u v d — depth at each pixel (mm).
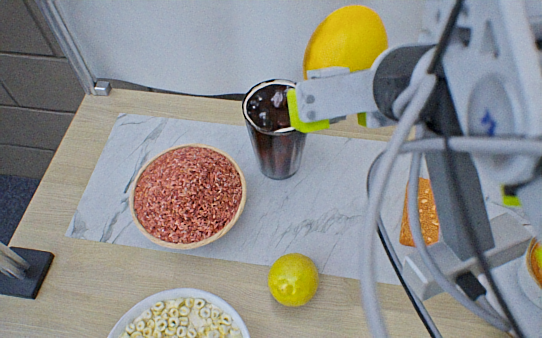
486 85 170
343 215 606
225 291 556
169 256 584
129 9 618
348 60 375
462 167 294
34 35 966
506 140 156
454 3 187
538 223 167
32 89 1132
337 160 656
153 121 708
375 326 147
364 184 632
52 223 616
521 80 151
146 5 605
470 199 299
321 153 663
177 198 528
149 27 637
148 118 711
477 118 179
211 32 630
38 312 550
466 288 301
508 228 320
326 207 614
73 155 679
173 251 586
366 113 326
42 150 1389
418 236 266
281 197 625
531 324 510
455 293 272
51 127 1268
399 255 572
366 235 169
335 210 611
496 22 161
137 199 559
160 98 737
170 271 573
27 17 925
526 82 149
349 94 314
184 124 702
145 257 584
